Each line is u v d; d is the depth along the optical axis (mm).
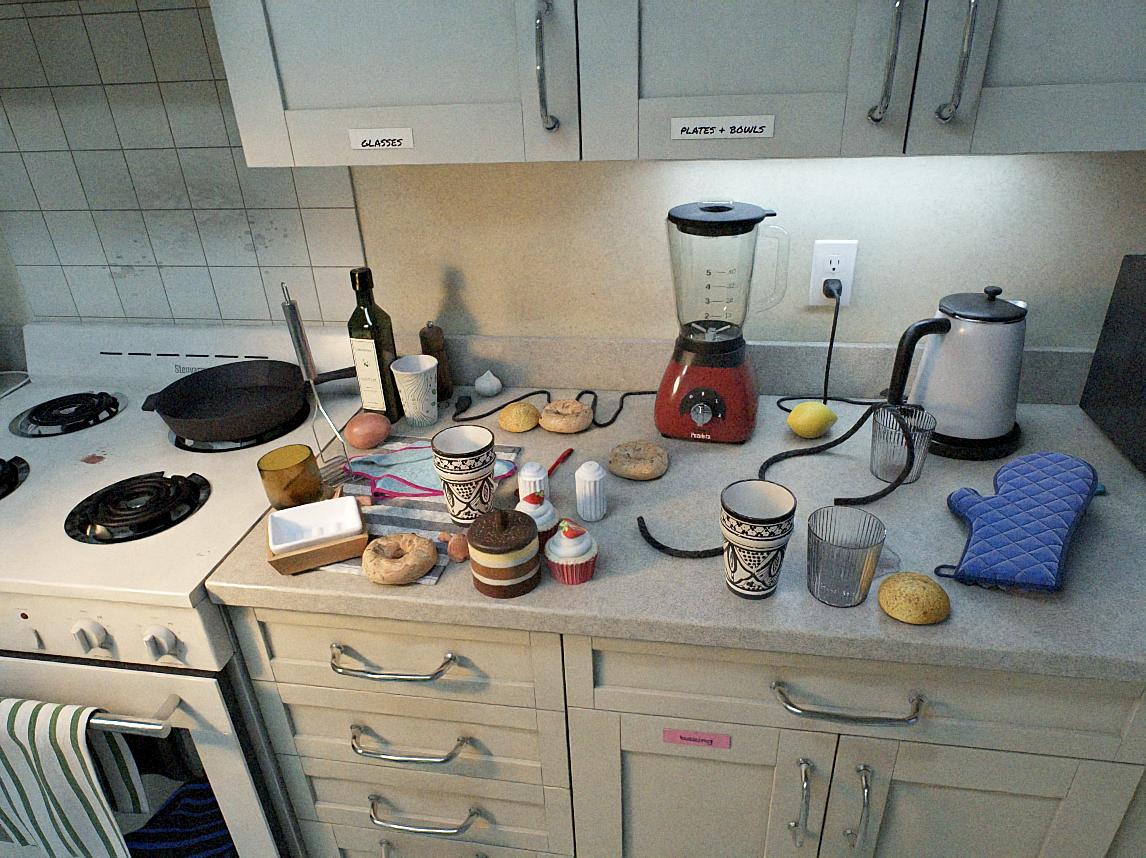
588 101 912
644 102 902
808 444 1216
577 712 998
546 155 949
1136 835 964
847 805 996
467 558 982
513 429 1284
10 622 1044
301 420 1368
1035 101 836
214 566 998
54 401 1463
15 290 1569
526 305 1398
